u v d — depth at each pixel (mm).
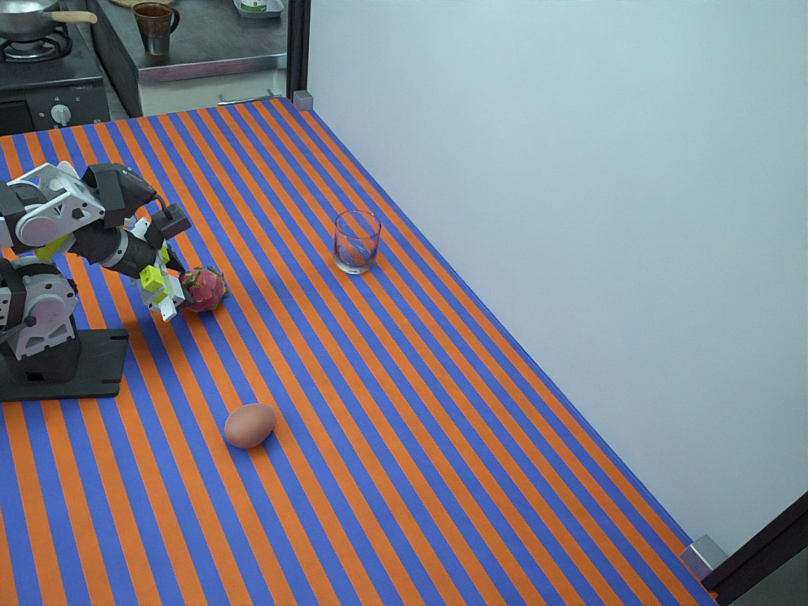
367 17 1277
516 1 919
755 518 809
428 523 873
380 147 1376
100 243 858
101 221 851
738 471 812
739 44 666
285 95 1764
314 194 1367
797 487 747
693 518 899
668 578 866
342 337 1090
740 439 796
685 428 867
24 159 1311
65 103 1545
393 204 1382
